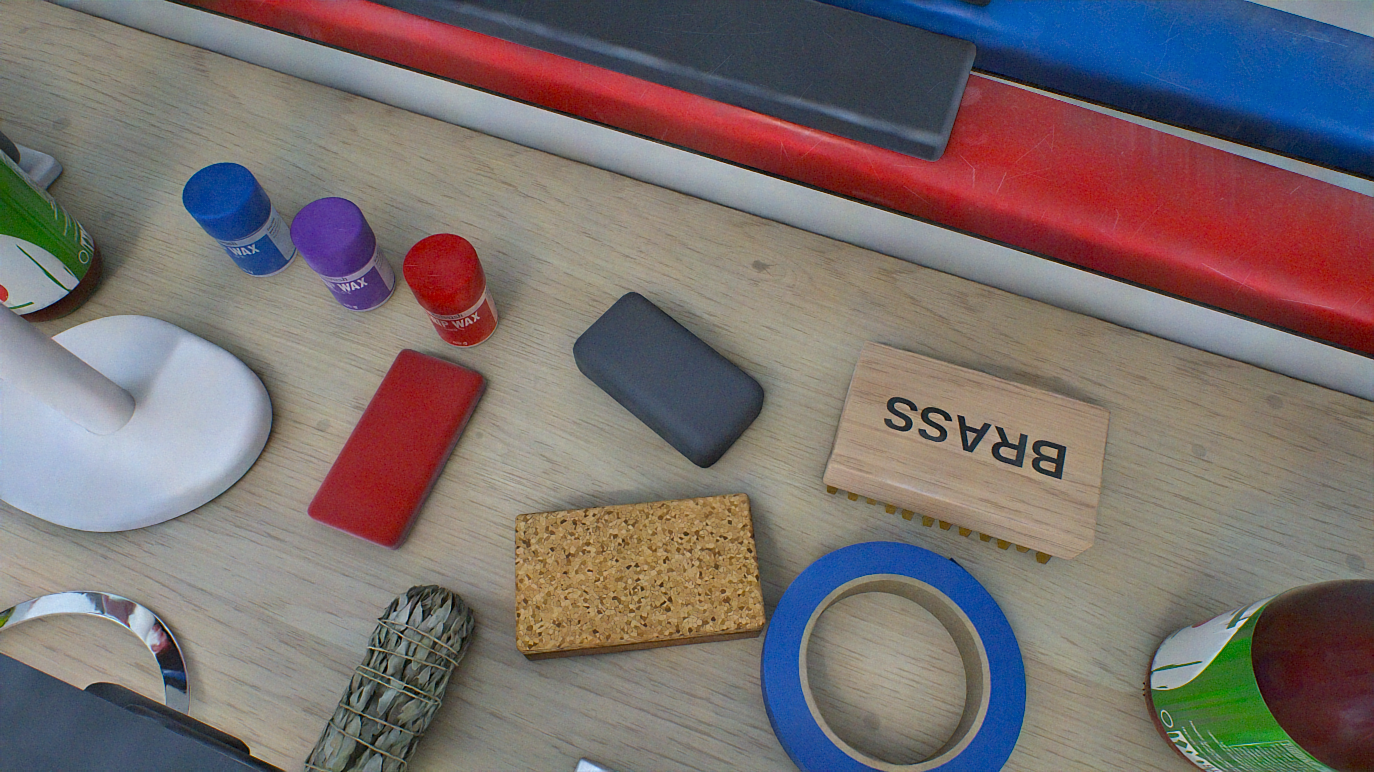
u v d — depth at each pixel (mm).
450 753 371
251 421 424
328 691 383
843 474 391
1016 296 474
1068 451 388
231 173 441
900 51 240
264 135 528
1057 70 271
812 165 252
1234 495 422
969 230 249
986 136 239
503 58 263
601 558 380
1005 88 248
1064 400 399
